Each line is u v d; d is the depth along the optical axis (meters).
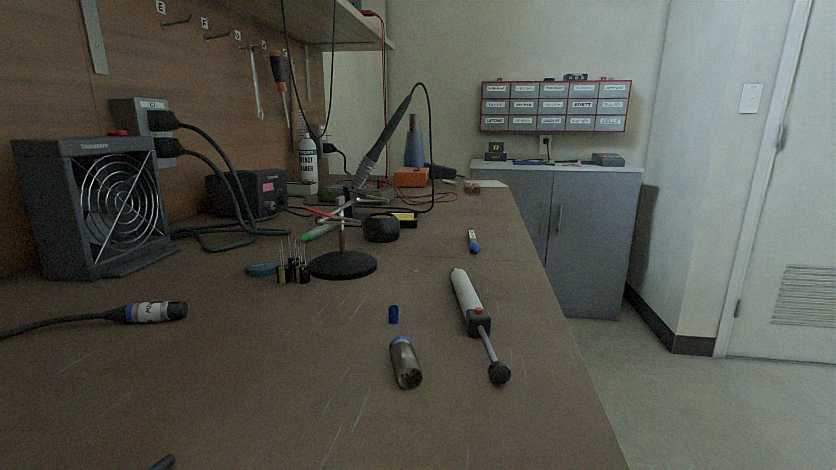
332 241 0.668
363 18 1.038
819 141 1.660
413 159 1.410
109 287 0.476
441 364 0.327
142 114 0.643
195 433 0.252
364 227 0.666
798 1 1.537
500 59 2.413
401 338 0.330
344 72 1.765
